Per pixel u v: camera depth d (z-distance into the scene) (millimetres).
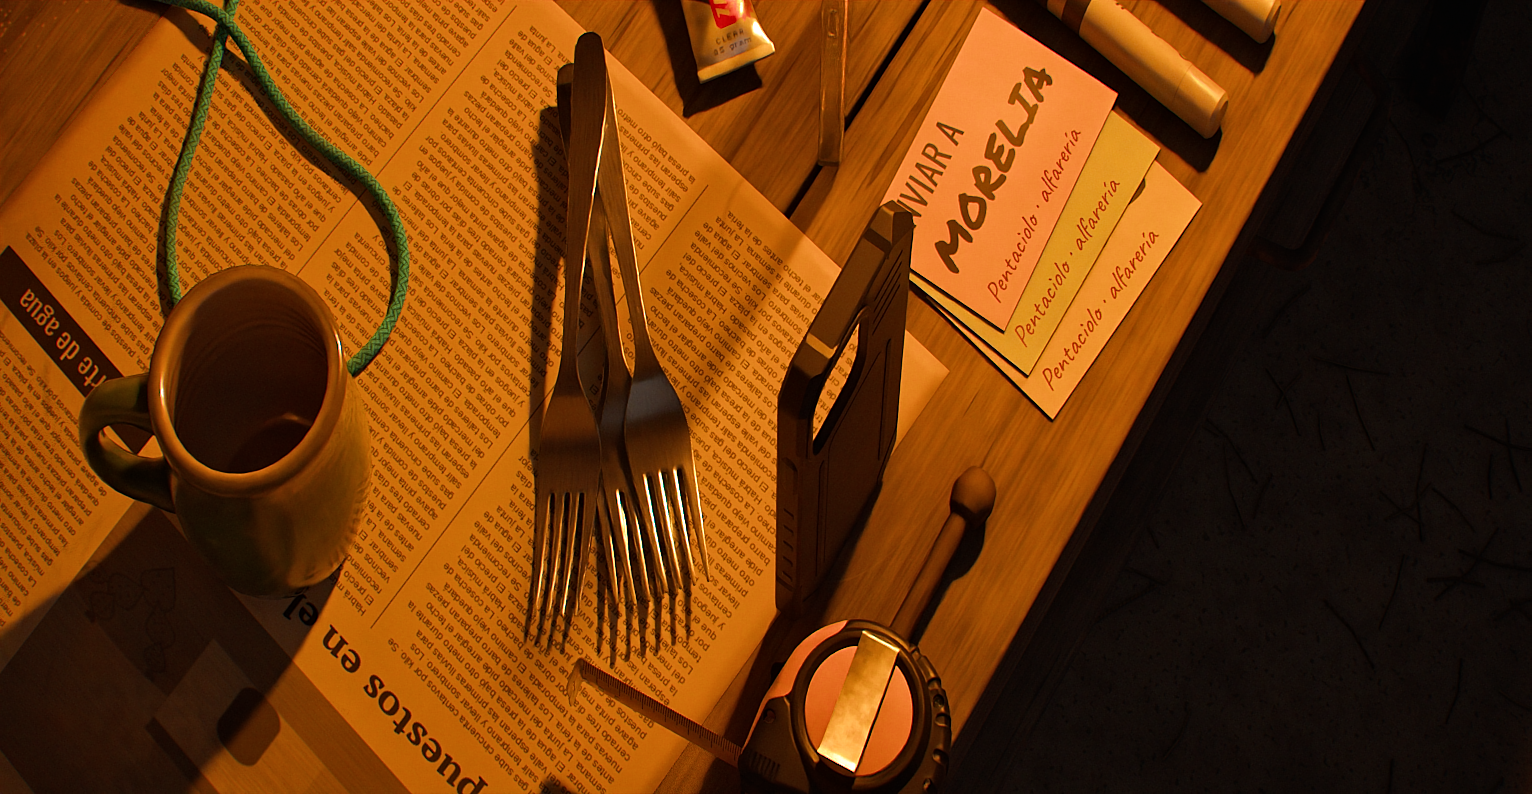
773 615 997
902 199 1064
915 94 1088
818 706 928
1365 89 1925
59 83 1096
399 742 977
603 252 1044
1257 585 1943
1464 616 1931
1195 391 1826
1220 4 1091
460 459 1024
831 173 1073
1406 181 2081
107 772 973
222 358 989
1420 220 2067
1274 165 1074
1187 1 1106
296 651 992
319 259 1060
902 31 1103
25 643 994
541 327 1046
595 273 1040
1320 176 1895
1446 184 2080
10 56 1102
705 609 998
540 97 1089
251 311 970
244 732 979
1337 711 1902
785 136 1081
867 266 879
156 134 1085
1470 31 2005
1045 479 1018
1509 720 1897
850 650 936
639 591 1001
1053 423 1028
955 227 1059
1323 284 2044
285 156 1079
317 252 1061
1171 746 1892
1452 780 1879
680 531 1000
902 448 1024
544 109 1087
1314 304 2037
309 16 1107
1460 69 2049
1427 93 2090
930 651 990
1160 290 1051
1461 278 2046
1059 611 1762
